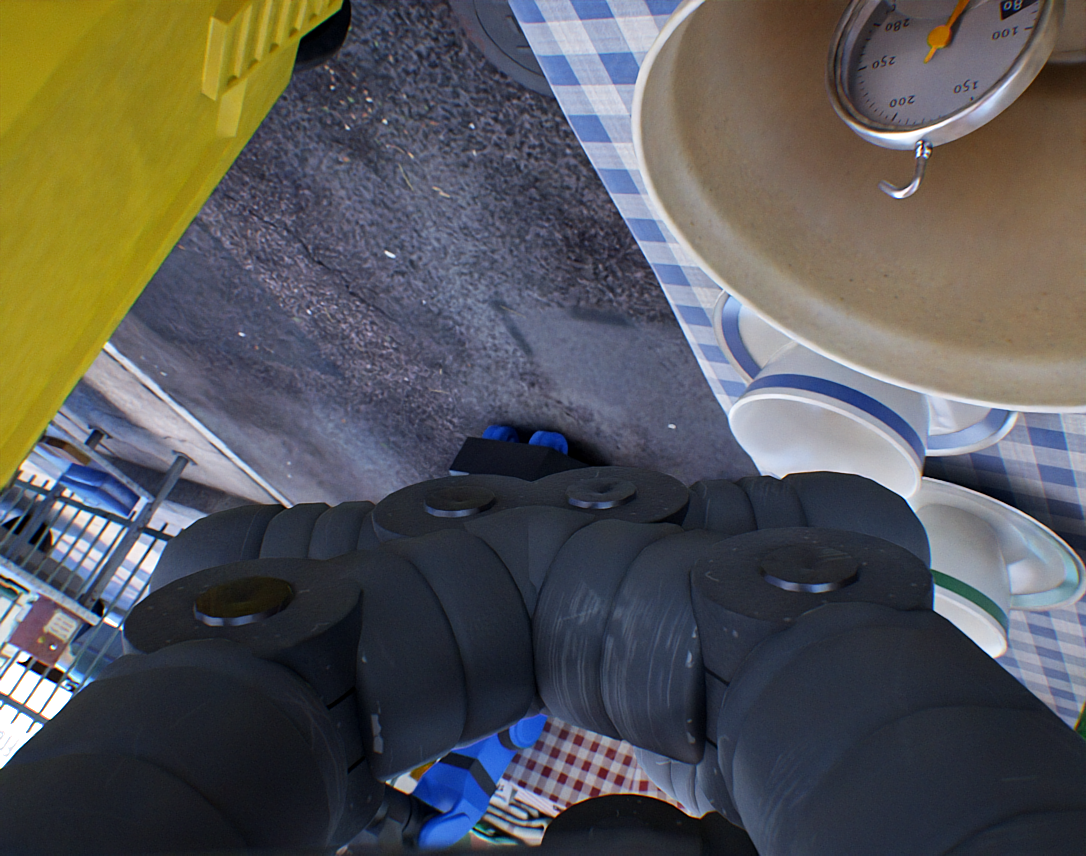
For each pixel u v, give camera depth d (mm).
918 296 359
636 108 297
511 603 94
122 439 5411
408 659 88
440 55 1810
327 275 2727
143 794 66
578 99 482
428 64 1844
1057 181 351
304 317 3024
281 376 3528
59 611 4703
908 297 359
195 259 3032
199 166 1504
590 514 102
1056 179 351
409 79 1903
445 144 2017
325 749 80
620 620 90
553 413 2801
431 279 2491
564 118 1799
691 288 565
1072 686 760
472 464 2930
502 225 2161
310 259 2695
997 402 337
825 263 361
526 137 1888
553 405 2760
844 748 68
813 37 349
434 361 2870
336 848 87
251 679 79
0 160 792
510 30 1681
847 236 364
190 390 4139
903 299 359
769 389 490
